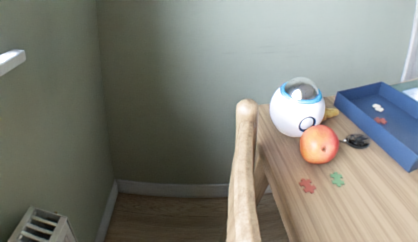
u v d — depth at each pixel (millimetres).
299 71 691
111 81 813
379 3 595
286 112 343
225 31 719
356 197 175
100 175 715
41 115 409
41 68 429
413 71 582
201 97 765
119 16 771
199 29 733
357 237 121
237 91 740
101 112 787
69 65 558
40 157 380
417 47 560
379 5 596
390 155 210
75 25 607
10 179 282
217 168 802
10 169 288
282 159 299
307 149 263
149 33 763
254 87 728
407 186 144
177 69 765
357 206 161
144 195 869
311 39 668
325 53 664
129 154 857
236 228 139
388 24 594
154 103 798
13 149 308
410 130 235
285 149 320
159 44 762
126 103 817
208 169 809
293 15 671
